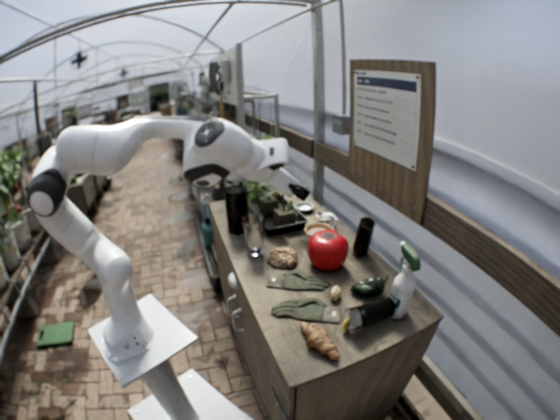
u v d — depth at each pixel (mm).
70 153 478
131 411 1245
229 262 1260
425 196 915
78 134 482
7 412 884
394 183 1059
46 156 500
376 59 958
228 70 1779
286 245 1247
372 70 1003
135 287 2313
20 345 1462
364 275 1044
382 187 1136
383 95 987
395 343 748
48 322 1778
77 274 2420
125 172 5454
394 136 994
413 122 880
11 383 1111
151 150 7083
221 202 1662
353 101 1185
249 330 1114
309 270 1088
